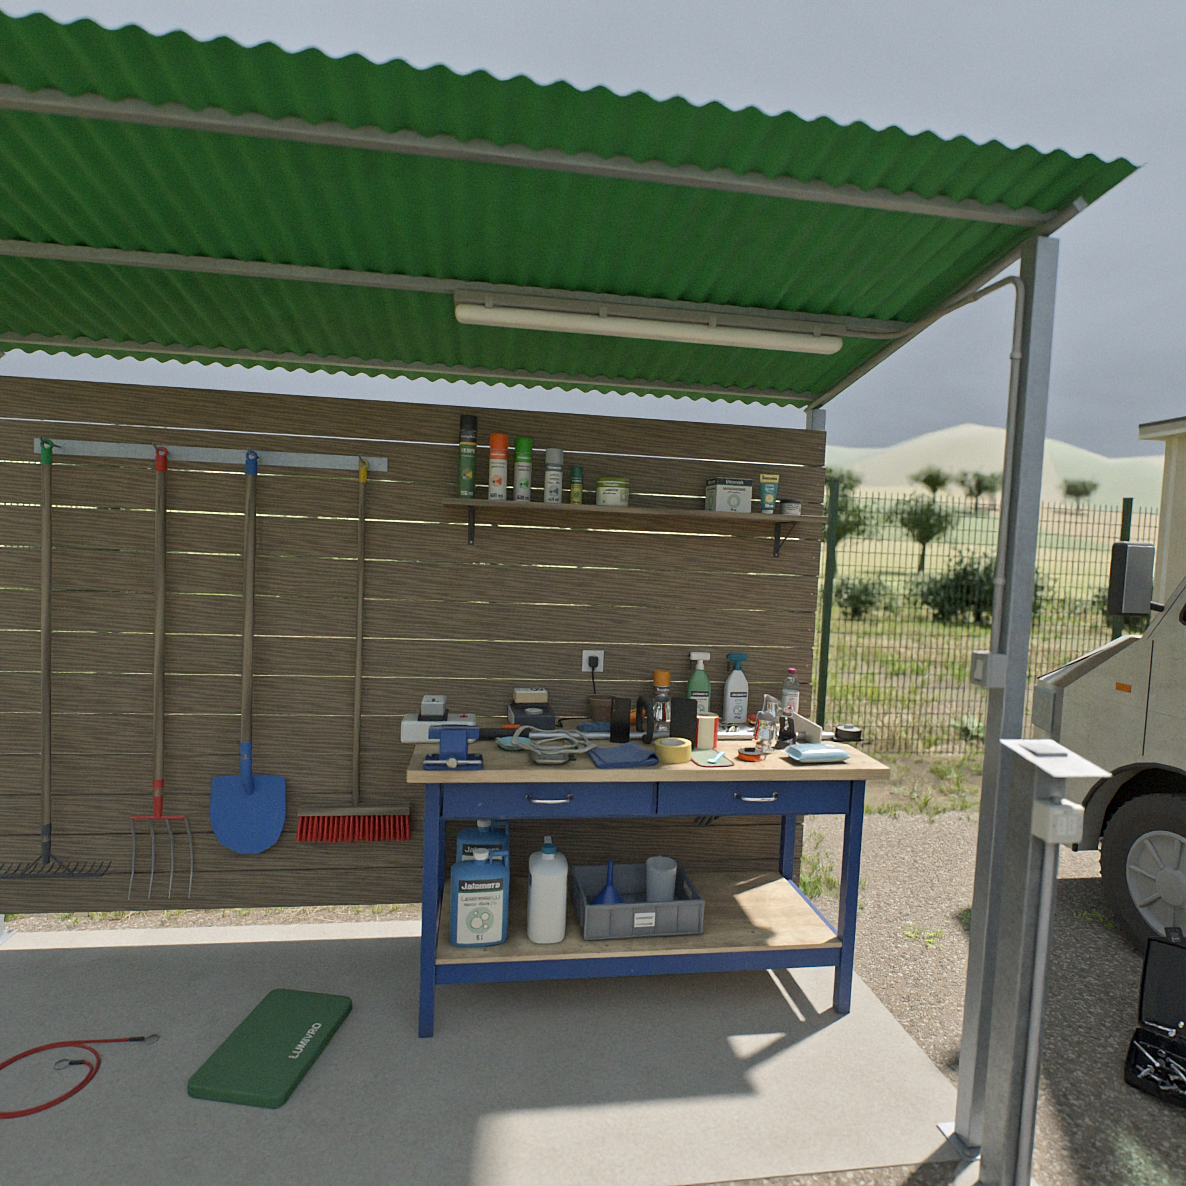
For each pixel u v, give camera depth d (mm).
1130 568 2733
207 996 2401
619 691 2893
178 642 2643
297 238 1937
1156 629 2810
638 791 2292
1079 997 2600
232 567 2653
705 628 2927
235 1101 1951
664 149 1591
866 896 3314
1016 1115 1724
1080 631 16316
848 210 1770
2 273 2144
